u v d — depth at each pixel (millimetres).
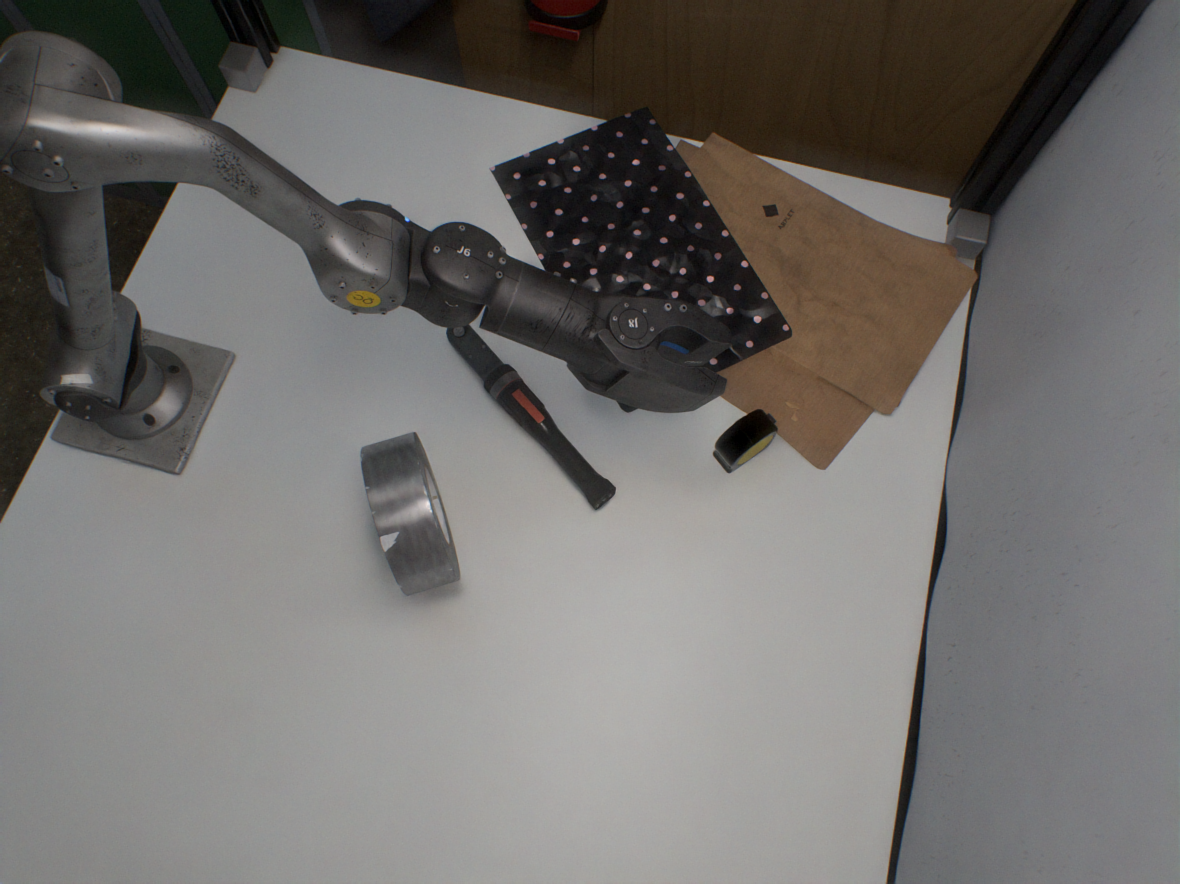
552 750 821
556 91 1927
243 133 1057
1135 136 684
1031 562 671
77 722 825
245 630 856
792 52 1660
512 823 799
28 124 496
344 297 679
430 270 677
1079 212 756
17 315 1901
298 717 829
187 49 1431
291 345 961
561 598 870
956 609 800
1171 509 508
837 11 1552
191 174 556
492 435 928
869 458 924
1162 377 563
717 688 842
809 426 927
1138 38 731
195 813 799
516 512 899
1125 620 531
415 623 860
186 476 909
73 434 913
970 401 920
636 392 761
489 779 812
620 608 867
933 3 1487
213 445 921
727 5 1601
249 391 942
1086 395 656
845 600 872
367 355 958
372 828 796
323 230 632
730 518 900
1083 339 674
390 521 748
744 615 866
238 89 1080
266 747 819
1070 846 527
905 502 908
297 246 1004
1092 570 580
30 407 1828
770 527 897
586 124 1068
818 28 1595
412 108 1073
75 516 893
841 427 932
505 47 1846
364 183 1035
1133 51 735
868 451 927
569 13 1503
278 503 900
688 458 922
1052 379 712
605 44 1765
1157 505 523
